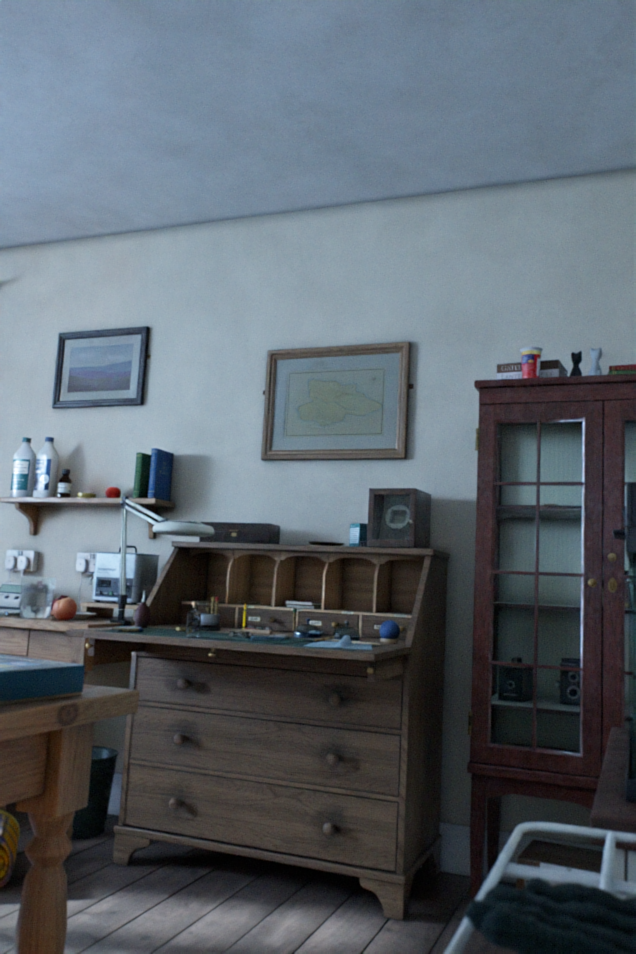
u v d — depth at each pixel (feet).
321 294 10.624
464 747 9.191
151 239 11.709
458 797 9.138
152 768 8.766
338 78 8.036
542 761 7.730
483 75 7.877
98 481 11.448
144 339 11.432
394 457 9.889
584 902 1.307
